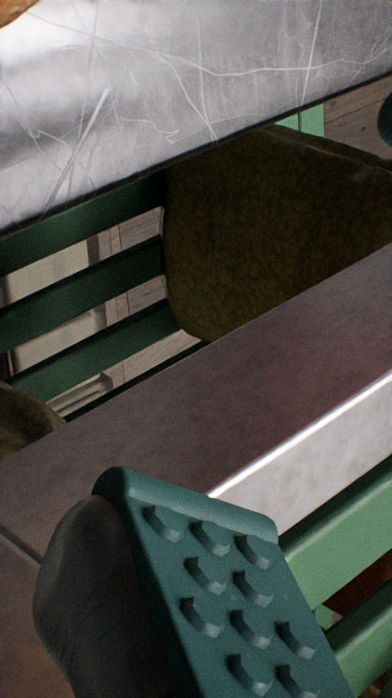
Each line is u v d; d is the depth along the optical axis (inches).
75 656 2.84
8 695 7.49
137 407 10.55
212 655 2.61
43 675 7.64
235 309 28.53
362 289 12.17
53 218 27.43
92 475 9.71
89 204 28.07
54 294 28.30
